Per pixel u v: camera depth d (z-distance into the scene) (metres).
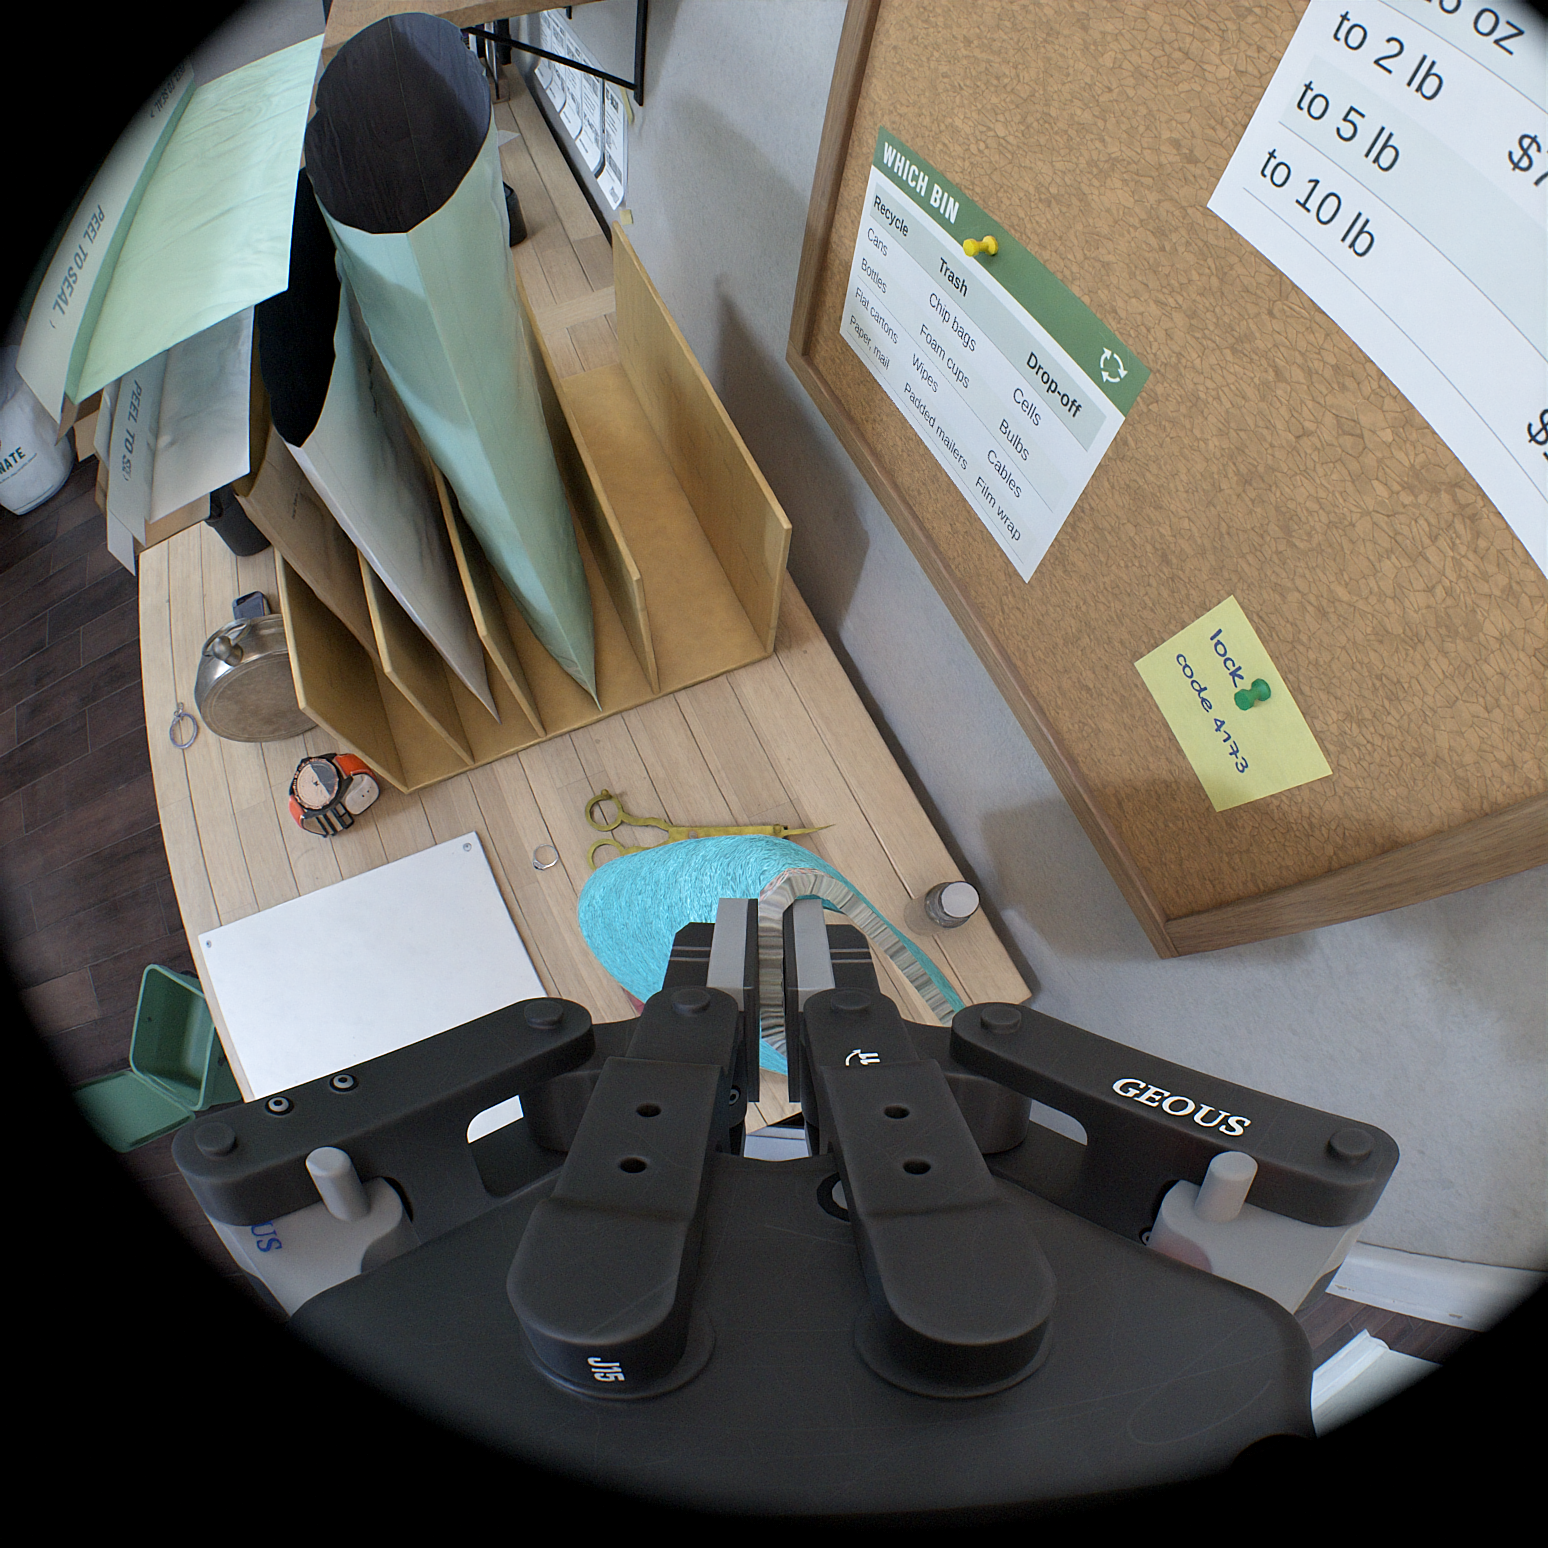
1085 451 0.321
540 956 0.546
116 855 1.168
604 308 0.836
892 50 0.299
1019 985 0.599
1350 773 0.254
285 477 0.375
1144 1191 0.074
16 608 1.305
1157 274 0.245
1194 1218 0.064
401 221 0.465
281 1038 0.458
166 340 0.187
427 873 0.548
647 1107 0.069
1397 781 0.235
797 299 0.487
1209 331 0.238
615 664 0.651
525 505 0.402
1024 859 0.556
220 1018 0.453
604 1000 0.541
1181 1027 0.440
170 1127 0.775
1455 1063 0.243
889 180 0.353
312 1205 0.052
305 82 0.274
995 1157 0.092
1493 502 0.171
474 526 0.451
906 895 0.618
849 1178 0.060
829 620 0.729
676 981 0.113
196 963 0.466
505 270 0.311
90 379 0.177
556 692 0.631
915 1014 0.577
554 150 0.982
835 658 0.696
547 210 0.909
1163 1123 0.073
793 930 0.127
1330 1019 0.312
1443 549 0.192
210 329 0.308
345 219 0.332
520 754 0.611
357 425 0.345
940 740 0.608
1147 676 0.343
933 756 0.633
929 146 0.315
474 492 0.377
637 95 0.636
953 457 0.414
